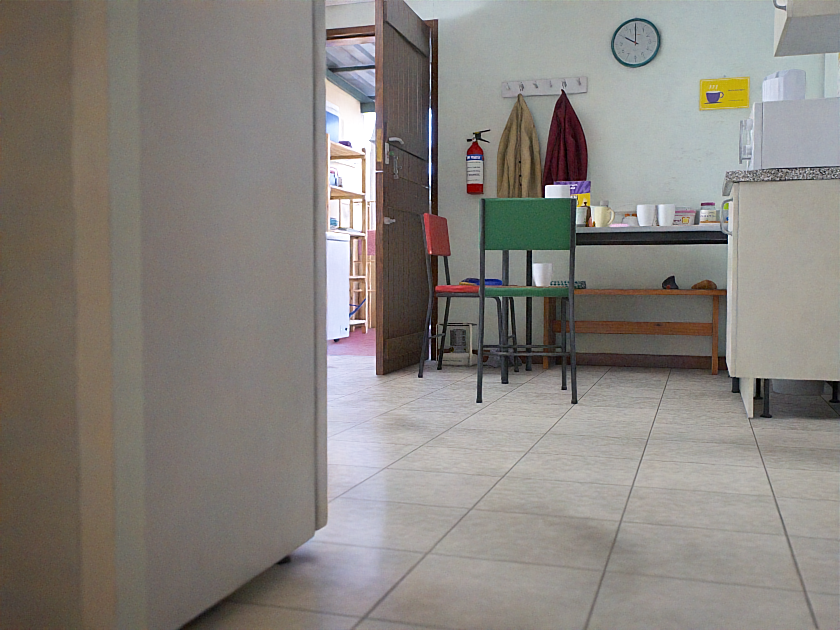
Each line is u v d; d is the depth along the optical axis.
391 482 2.221
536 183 5.086
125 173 0.995
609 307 5.063
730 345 3.261
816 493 2.112
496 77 5.205
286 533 1.521
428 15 5.315
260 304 1.419
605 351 5.081
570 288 3.613
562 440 2.788
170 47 1.169
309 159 1.587
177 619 1.206
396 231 4.715
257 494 1.419
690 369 4.898
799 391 3.850
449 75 5.292
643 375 4.602
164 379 1.168
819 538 1.751
